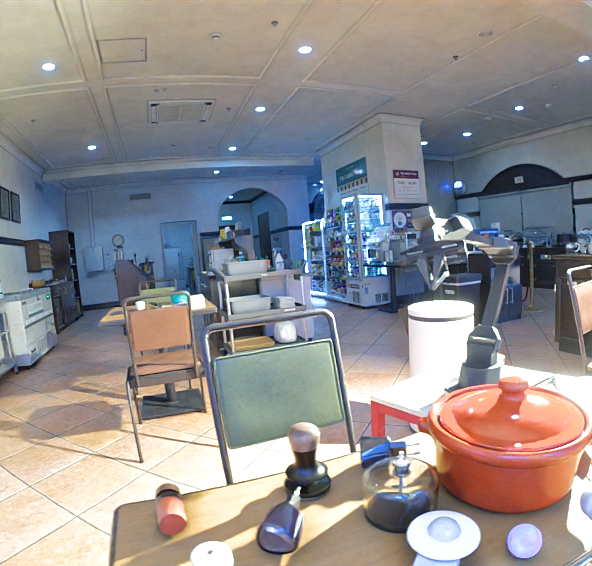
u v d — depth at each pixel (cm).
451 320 180.5
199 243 1021.5
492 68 407.5
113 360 407.2
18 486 156.1
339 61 400.4
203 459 190.8
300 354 95.2
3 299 344.4
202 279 450.8
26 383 328.7
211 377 86.9
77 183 841.7
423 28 324.3
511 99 510.1
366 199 647.2
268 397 90.8
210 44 336.6
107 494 156.7
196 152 743.4
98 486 163.0
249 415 88.5
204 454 196.2
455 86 473.7
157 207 972.9
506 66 397.8
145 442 211.1
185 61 364.6
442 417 46.5
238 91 466.3
